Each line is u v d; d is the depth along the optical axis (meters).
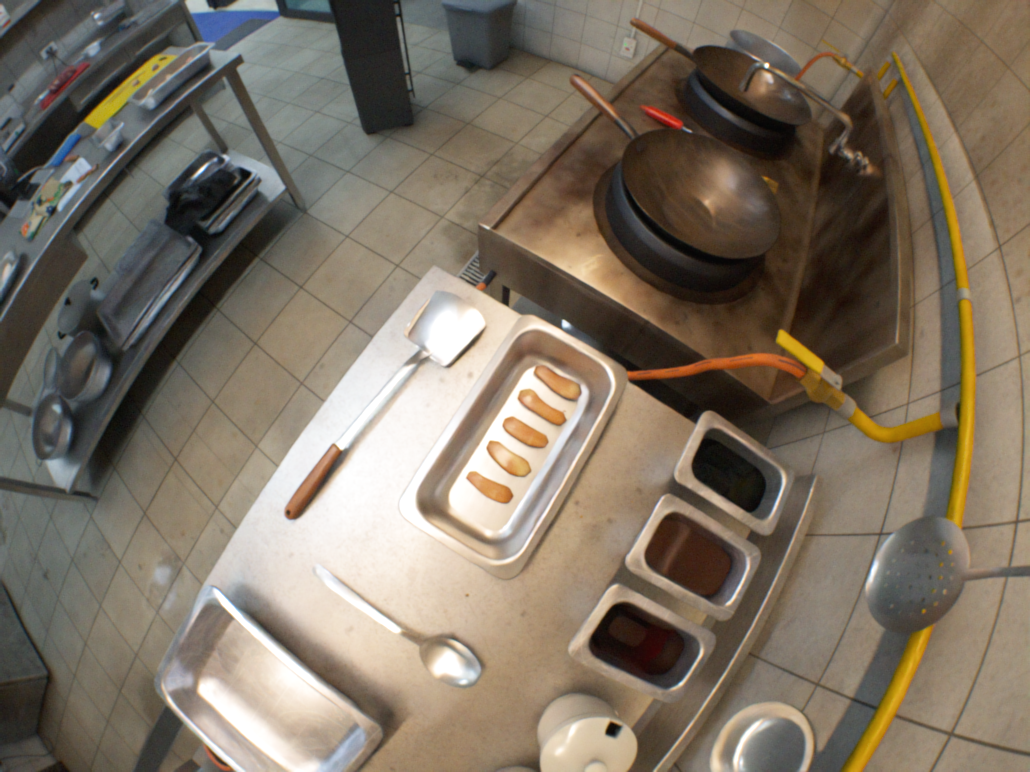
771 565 0.447
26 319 0.708
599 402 0.555
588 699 0.423
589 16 1.724
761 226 0.723
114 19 1.255
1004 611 0.121
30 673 0.718
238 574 0.498
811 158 0.942
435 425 0.583
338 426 0.579
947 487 0.266
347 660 0.468
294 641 0.472
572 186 0.835
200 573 1.174
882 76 0.724
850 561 0.367
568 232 0.792
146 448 1.316
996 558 0.158
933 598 0.175
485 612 0.500
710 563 0.459
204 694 0.419
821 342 0.581
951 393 0.313
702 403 0.826
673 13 1.455
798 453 0.634
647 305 0.743
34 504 1.165
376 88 1.601
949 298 0.363
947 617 0.182
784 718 0.249
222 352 1.460
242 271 1.585
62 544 1.126
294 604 0.491
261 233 1.652
